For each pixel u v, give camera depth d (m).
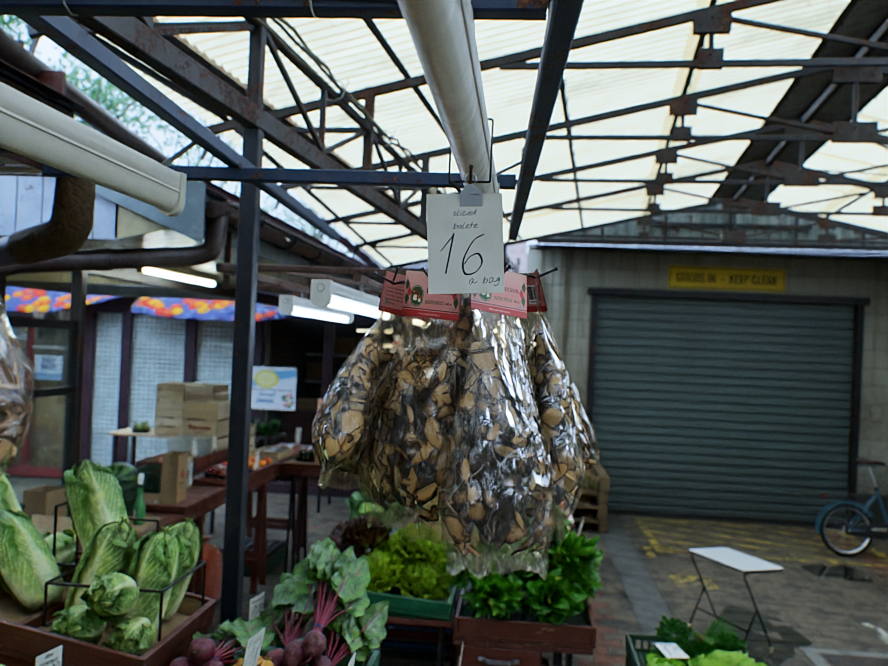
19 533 2.356
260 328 10.434
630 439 10.067
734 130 5.997
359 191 3.637
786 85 5.074
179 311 10.051
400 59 3.628
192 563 2.440
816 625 6.160
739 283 9.914
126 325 10.590
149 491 5.155
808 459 9.880
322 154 3.147
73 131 1.389
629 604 6.465
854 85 4.626
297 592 2.290
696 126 5.683
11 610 2.307
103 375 10.716
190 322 10.516
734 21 3.540
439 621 3.527
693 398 10.005
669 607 6.433
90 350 10.630
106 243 4.361
